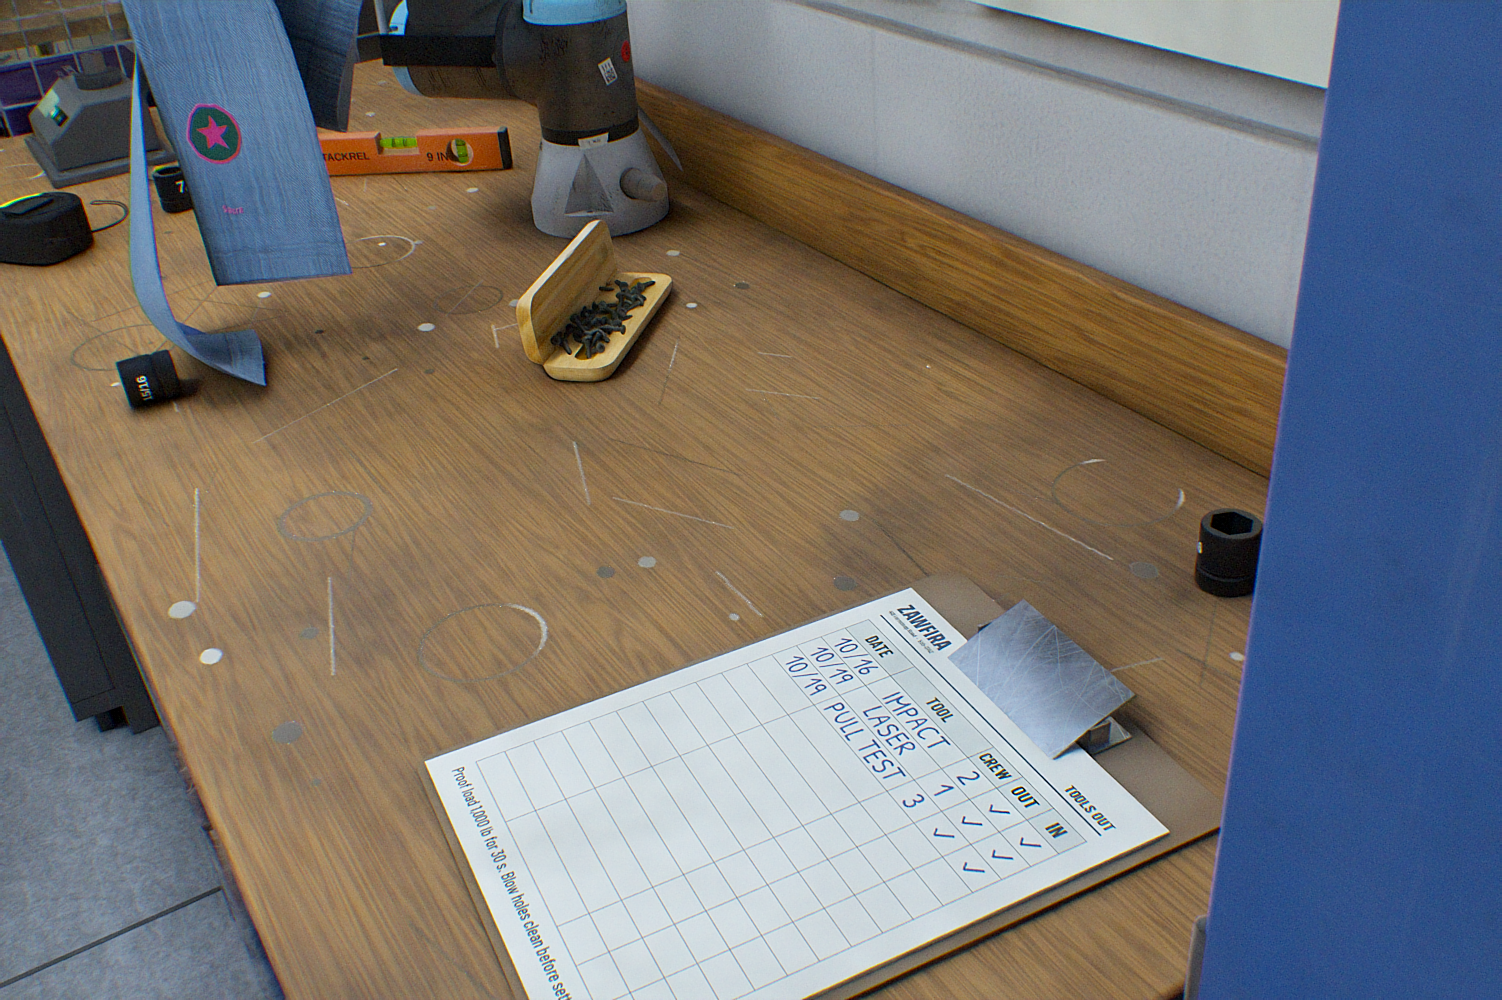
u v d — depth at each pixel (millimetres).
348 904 634
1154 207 905
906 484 900
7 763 2155
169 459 998
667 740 703
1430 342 252
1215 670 726
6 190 1543
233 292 1250
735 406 1005
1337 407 274
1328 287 267
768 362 1060
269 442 1009
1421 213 245
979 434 947
